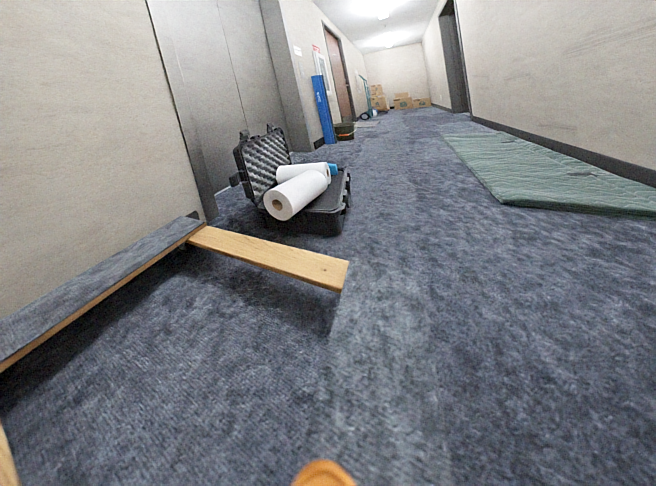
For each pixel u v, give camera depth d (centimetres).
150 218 65.6
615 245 48.7
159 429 28.4
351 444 19.2
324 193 76.6
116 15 65.9
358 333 28.2
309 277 40.5
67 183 51.1
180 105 79.4
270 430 27.1
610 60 75.1
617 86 74.3
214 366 34.8
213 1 131.1
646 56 64.3
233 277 53.1
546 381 28.4
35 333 34.0
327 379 23.9
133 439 27.8
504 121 162.4
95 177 55.7
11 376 37.0
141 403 31.3
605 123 81.1
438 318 37.9
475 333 34.9
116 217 58.3
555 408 26.0
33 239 45.3
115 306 48.8
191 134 81.6
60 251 48.4
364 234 63.6
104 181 57.2
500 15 141.9
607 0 72.6
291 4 192.5
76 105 54.6
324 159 152.4
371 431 19.8
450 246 54.6
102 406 31.5
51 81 51.3
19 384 35.6
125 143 62.8
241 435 27.0
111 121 60.6
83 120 55.4
